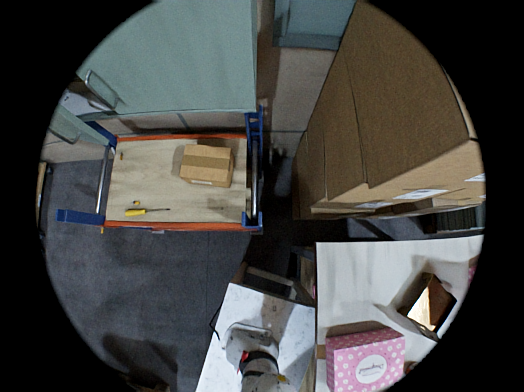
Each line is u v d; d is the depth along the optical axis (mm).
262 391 361
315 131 887
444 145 235
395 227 1488
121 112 508
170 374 1290
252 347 621
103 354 1298
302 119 1067
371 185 435
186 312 1379
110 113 522
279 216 1505
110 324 1351
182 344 1336
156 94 449
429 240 608
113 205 893
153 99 466
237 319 722
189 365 1307
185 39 310
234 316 724
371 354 475
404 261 597
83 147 1339
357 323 564
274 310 728
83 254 1446
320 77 762
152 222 879
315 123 891
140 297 1394
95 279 1412
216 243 1469
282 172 1567
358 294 580
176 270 1433
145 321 1362
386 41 325
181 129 1170
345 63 527
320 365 542
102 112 523
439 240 607
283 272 1432
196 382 1283
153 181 914
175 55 342
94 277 1415
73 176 1566
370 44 381
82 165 1584
